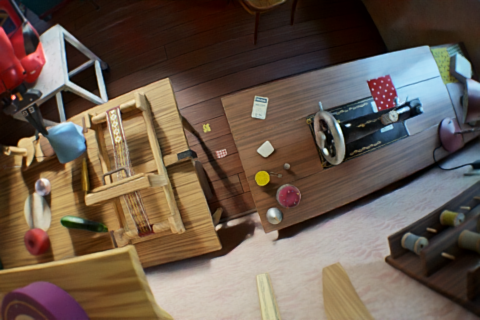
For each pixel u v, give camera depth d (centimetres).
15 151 70.5
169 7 164.9
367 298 31.5
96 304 26.2
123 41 162.7
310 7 164.5
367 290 33.6
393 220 56.8
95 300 26.2
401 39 134.9
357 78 81.2
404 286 29.7
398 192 77.7
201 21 163.5
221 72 159.9
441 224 36.6
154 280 71.3
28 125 157.8
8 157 81.2
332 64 160.3
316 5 164.7
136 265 27.3
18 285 26.1
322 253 55.9
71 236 78.5
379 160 78.6
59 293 25.0
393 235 36.8
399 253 36.2
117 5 166.0
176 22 163.6
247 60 160.6
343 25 163.2
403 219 54.3
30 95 54.0
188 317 43.2
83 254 77.9
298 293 41.5
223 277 60.9
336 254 52.3
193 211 79.4
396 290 29.8
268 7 123.9
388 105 80.1
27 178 80.4
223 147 155.6
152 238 77.1
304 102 80.4
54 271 26.5
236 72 159.8
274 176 78.3
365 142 79.0
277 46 161.5
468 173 58.0
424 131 79.5
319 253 56.6
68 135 70.0
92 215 79.2
